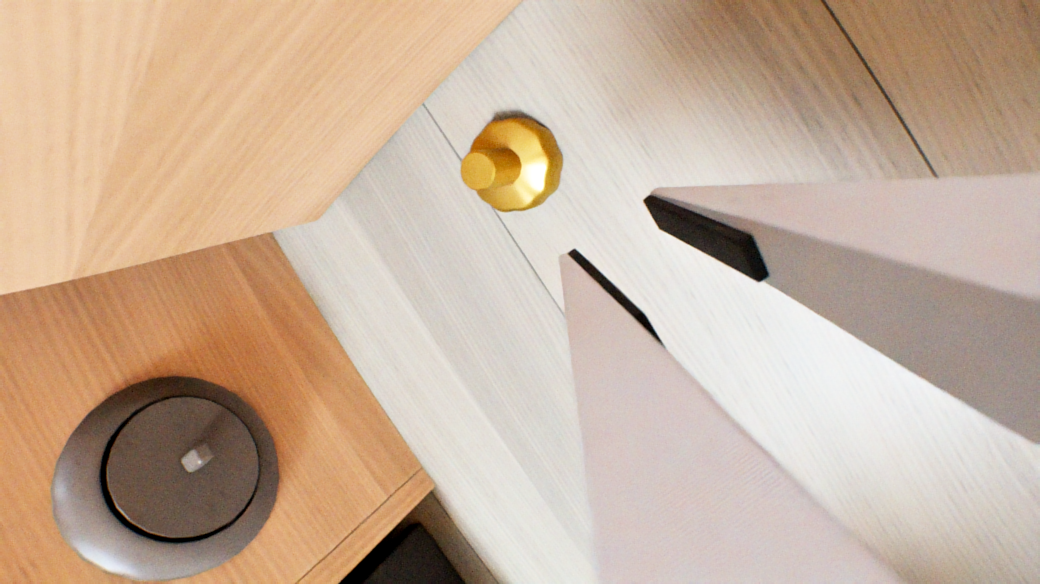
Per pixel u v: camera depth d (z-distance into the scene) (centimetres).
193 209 18.6
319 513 24.7
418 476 30.5
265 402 25.5
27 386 18.2
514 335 25.0
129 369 21.2
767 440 20.8
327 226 28.6
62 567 16.6
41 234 14.2
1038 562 17.4
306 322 29.9
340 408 28.8
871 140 16.0
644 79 18.8
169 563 18.3
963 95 14.5
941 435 17.6
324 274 29.9
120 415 19.2
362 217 27.1
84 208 14.4
